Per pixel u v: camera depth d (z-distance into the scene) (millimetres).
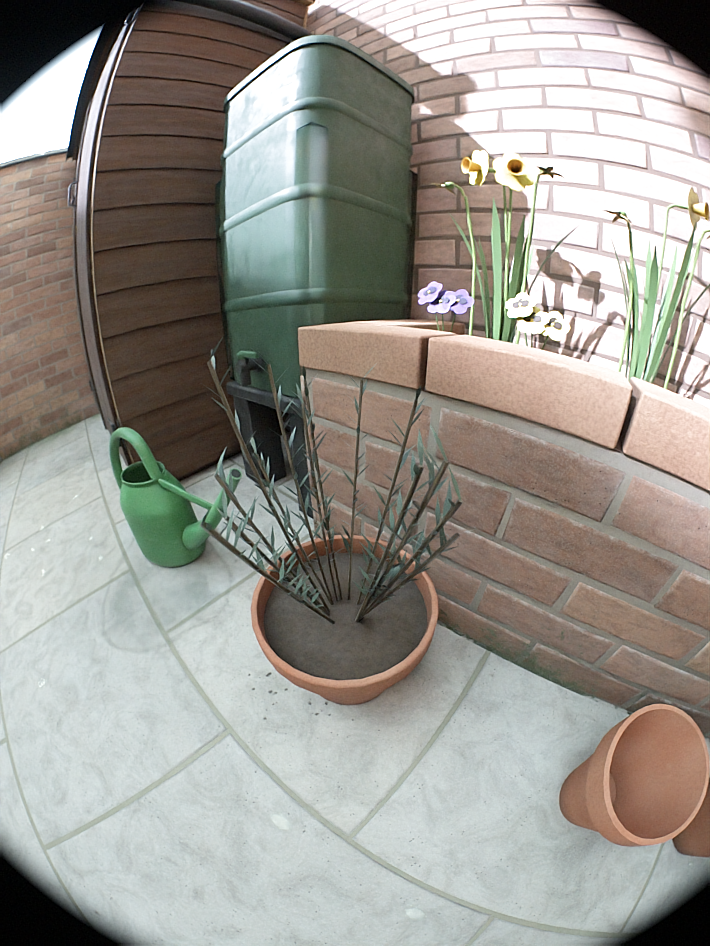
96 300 475
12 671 260
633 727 207
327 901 127
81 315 827
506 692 388
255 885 133
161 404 732
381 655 304
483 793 256
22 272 765
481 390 302
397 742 334
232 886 124
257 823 215
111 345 557
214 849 167
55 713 246
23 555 524
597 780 156
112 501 782
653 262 255
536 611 367
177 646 434
